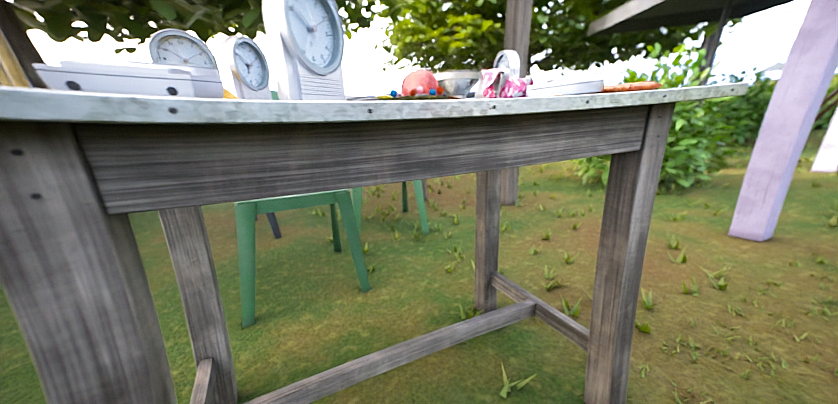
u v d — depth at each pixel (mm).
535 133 531
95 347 347
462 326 903
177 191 345
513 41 2275
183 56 699
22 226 307
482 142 491
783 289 1401
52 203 310
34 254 314
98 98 267
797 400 925
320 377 755
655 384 939
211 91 390
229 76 699
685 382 950
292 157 382
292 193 391
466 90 938
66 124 303
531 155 539
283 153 377
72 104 263
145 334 372
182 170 343
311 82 415
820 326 1198
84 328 340
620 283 729
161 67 337
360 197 1880
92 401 359
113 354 355
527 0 2221
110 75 332
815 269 1556
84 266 328
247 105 304
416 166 453
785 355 1066
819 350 1094
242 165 363
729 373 988
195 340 817
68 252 322
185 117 288
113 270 337
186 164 343
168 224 737
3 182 298
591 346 824
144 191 335
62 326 334
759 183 1789
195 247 767
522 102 436
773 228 1854
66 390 348
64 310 331
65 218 315
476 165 496
